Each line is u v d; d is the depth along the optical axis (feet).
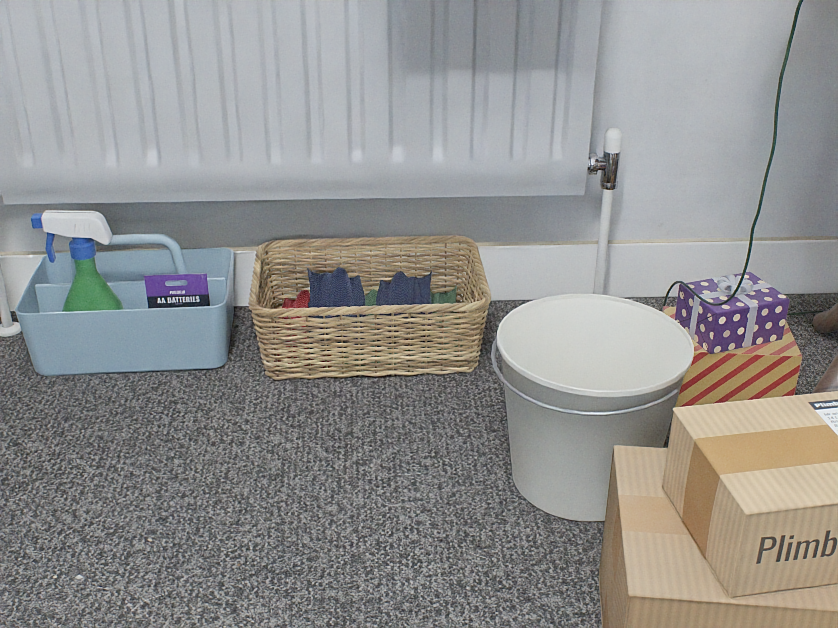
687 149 5.135
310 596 3.548
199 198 4.741
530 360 4.135
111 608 3.494
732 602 2.766
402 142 4.685
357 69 4.521
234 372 4.798
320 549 3.754
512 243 5.301
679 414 3.010
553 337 4.158
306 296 5.143
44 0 4.307
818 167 5.222
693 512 2.946
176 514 3.918
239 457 4.231
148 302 4.782
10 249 5.178
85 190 4.678
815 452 2.852
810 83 5.011
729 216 5.322
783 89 5.017
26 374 4.772
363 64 4.480
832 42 4.921
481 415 4.506
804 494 2.692
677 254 5.353
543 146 4.702
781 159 5.190
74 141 4.567
